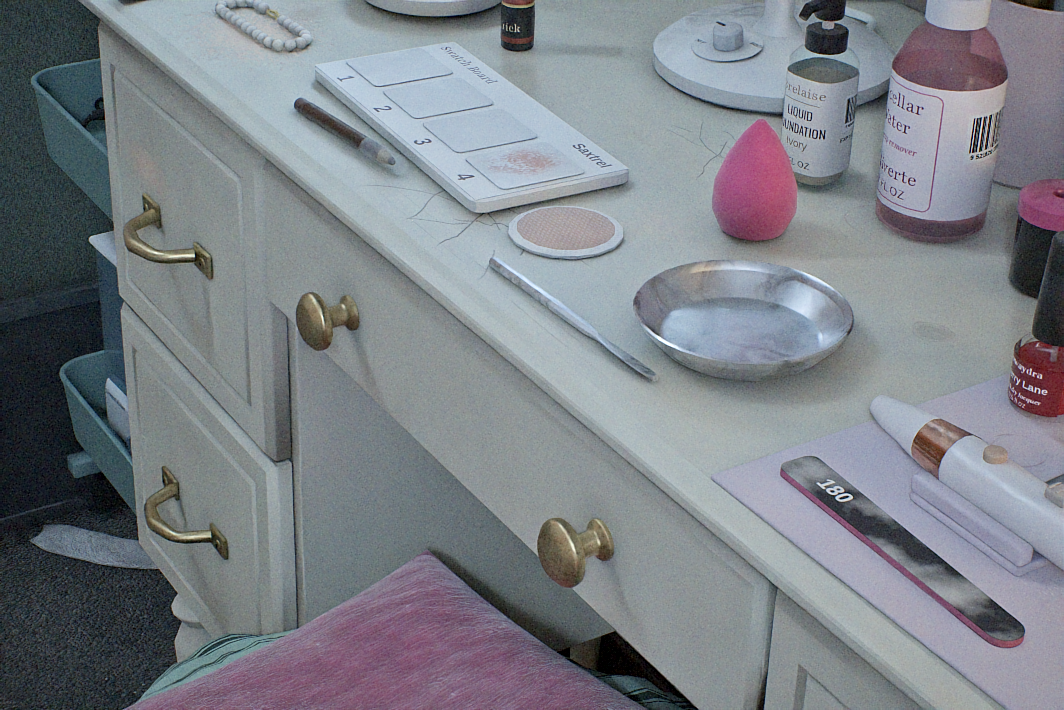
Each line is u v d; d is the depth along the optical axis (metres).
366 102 1.104
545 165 1.033
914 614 0.727
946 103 0.954
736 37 1.142
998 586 0.743
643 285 0.911
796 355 0.887
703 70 1.136
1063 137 1.027
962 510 0.765
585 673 1.116
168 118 1.251
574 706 1.083
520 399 0.938
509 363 0.948
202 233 1.244
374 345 1.064
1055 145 1.030
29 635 1.925
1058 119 1.022
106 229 2.018
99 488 2.075
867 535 0.763
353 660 1.120
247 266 1.193
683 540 0.844
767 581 0.804
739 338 0.899
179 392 1.353
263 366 1.212
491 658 1.119
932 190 0.976
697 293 0.928
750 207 0.969
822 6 0.998
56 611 1.959
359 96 1.111
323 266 1.097
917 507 0.787
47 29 1.895
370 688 1.104
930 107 0.957
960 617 0.724
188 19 1.232
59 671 1.880
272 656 1.119
